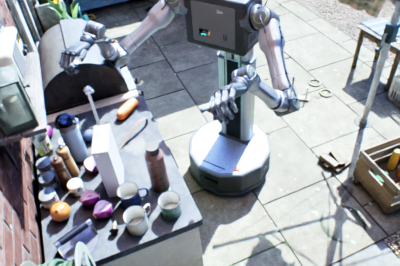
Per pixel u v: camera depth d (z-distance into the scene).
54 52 1.994
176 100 3.402
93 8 5.112
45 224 1.414
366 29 3.306
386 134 2.906
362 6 2.055
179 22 4.601
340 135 2.931
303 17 4.507
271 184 2.602
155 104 3.376
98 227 1.391
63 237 1.278
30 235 1.303
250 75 1.282
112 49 1.824
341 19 4.413
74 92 1.928
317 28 4.277
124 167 1.618
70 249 1.324
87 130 1.729
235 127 2.524
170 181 1.543
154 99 3.434
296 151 2.829
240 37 1.787
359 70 3.589
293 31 4.257
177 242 1.422
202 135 2.655
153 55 4.040
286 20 4.474
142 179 1.560
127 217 1.369
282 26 4.364
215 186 2.462
